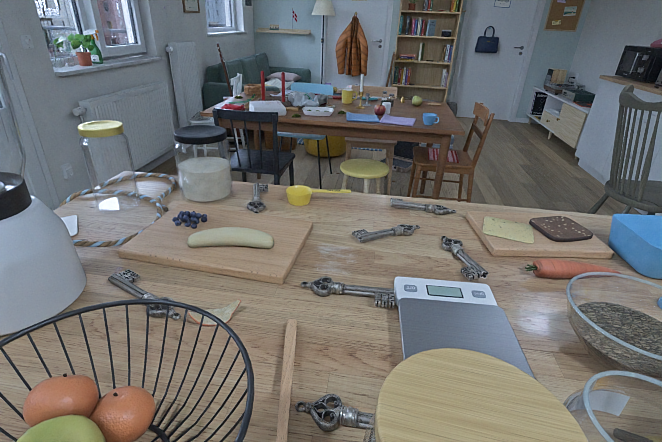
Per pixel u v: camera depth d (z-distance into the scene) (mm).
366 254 713
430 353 239
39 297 504
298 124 2413
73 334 511
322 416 406
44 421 327
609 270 673
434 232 798
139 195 882
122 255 667
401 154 3944
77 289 558
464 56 5632
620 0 4396
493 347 485
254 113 2159
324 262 685
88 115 2617
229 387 448
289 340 499
